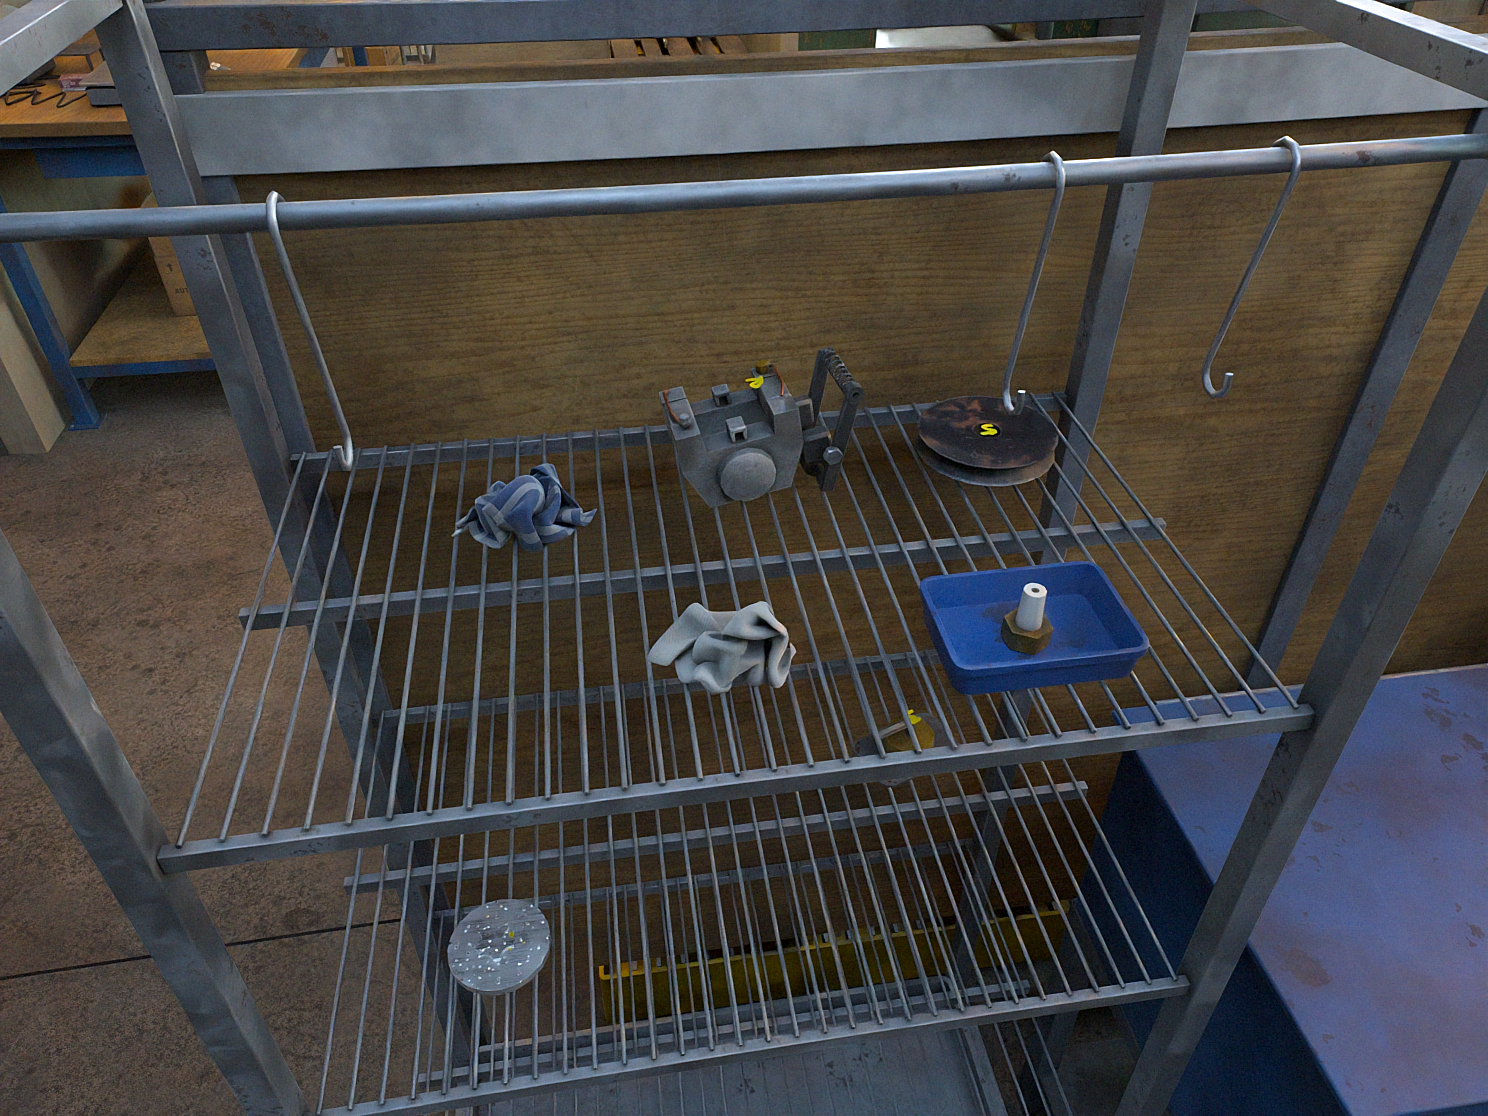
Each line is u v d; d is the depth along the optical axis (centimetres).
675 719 132.9
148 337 332.1
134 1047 179.7
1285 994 93.9
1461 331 115.3
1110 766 152.6
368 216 47.8
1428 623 144.1
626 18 82.9
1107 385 112.3
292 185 87.6
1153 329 109.0
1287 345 112.8
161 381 355.6
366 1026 182.0
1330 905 100.8
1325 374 116.0
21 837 212.8
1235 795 110.8
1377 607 66.4
